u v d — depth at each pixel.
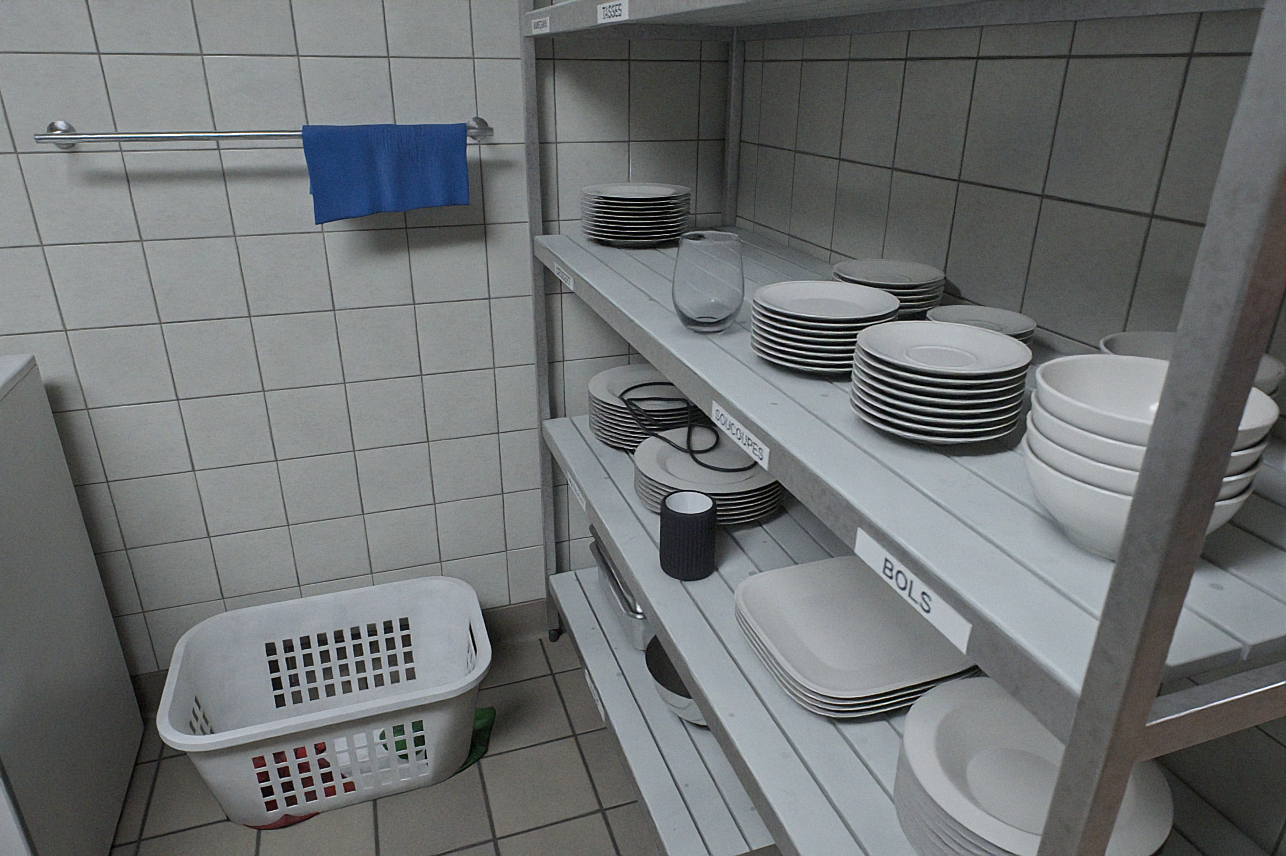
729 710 0.998
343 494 1.788
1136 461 0.507
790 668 0.990
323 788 1.553
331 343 1.662
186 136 1.367
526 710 1.841
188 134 1.367
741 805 1.361
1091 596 0.530
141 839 1.528
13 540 1.262
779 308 0.880
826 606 1.130
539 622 2.072
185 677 1.572
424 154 1.491
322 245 1.588
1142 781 0.753
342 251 1.604
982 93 1.069
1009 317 0.987
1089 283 0.948
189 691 1.573
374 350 1.695
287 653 1.765
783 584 1.163
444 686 1.515
